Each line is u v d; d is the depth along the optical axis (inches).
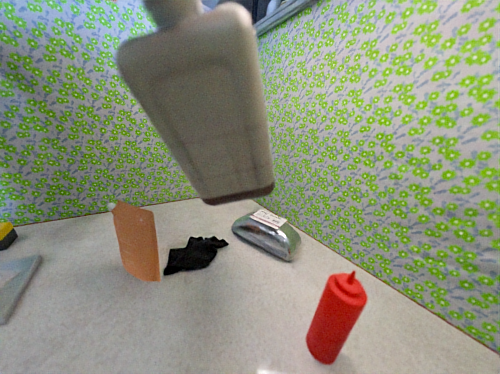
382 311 15.21
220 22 5.06
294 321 13.69
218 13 5.07
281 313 14.20
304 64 21.94
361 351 12.16
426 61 13.46
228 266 18.48
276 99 26.70
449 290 14.39
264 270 18.42
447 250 14.12
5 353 10.33
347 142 19.16
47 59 18.22
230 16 5.03
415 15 13.56
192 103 6.48
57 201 22.75
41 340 11.07
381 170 16.98
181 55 5.43
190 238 21.89
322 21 19.34
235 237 23.52
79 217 24.55
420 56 13.68
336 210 21.47
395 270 17.32
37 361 10.13
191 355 11.07
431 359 12.10
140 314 13.11
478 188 12.37
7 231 18.25
